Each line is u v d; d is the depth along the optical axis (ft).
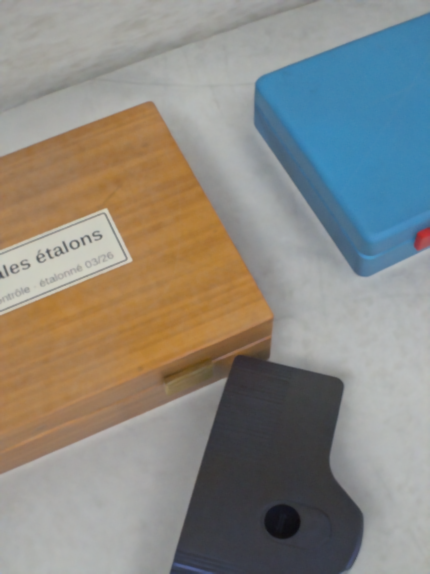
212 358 1.258
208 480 1.159
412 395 1.326
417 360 1.352
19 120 1.579
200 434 1.301
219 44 1.659
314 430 1.203
